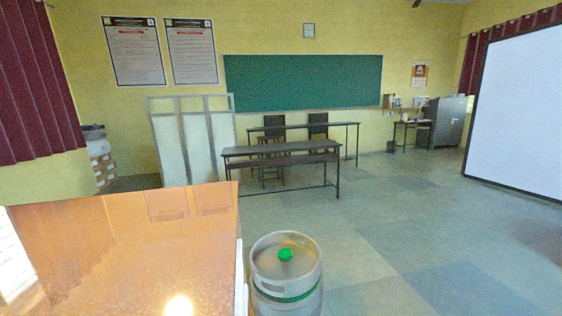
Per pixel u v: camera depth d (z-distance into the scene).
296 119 4.685
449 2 4.736
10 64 2.165
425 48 4.914
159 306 0.336
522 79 2.453
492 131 2.797
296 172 3.869
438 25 4.841
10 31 2.231
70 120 2.893
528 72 2.397
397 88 5.015
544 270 1.418
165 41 3.820
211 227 0.560
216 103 4.257
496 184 2.798
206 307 0.330
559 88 2.177
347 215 2.259
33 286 0.390
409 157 4.526
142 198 0.781
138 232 0.553
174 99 2.931
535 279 1.352
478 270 1.446
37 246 0.514
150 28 3.717
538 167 2.391
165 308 0.332
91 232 0.565
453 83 5.305
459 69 5.132
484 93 2.846
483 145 2.918
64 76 2.807
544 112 2.301
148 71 3.868
